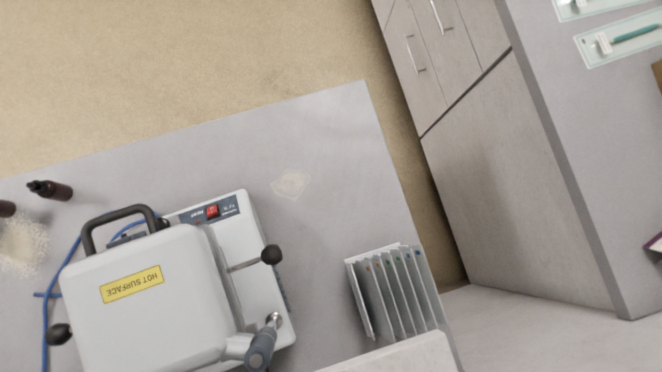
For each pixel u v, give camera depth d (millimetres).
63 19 1734
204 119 1706
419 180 1720
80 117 1677
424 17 1281
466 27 1062
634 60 847
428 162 1623
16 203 744
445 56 1221
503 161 1079
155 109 1700
